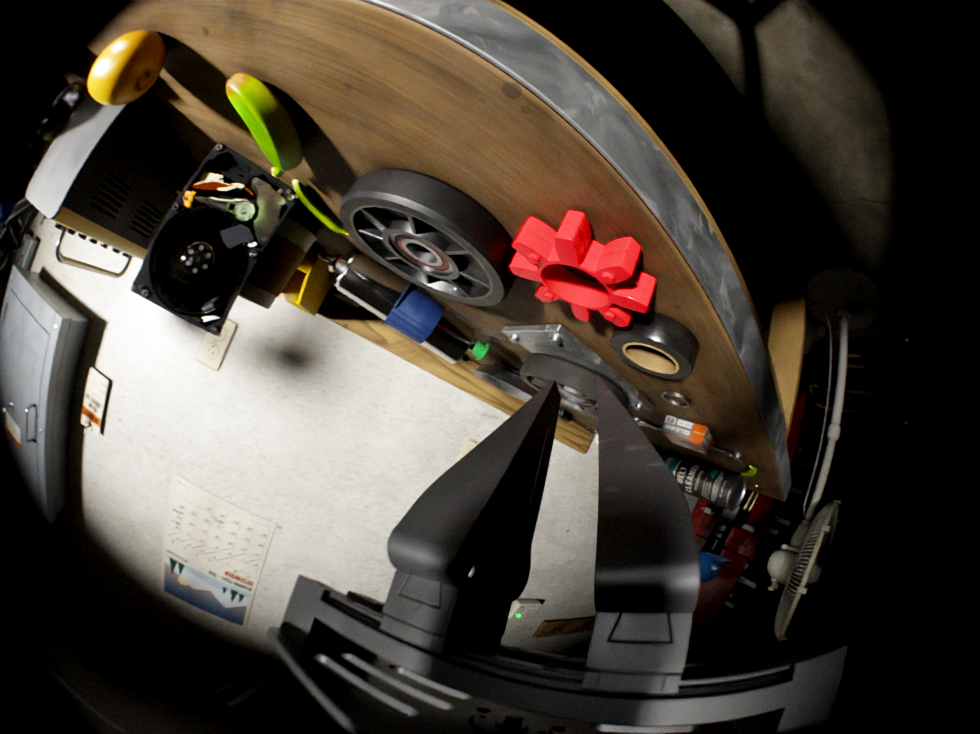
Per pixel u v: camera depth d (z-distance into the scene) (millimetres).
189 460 509
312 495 643
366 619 69
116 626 341
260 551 596
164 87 72
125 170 107
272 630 66
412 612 63
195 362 498
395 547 69
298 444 618
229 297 217
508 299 276
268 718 602
